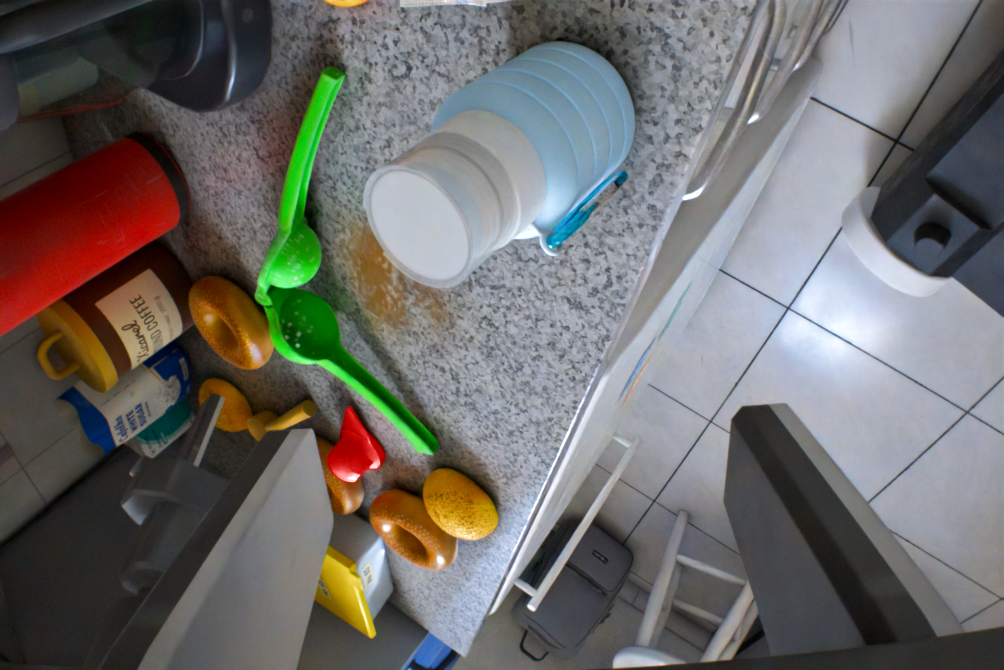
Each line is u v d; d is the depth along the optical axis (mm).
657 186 354
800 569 80
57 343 675
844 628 67
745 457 102
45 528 928
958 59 972
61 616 856
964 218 905
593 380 466
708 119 320
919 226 946
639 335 589
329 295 581
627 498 2045
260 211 566
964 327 1201
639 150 348
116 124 618
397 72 404
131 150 576
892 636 61
